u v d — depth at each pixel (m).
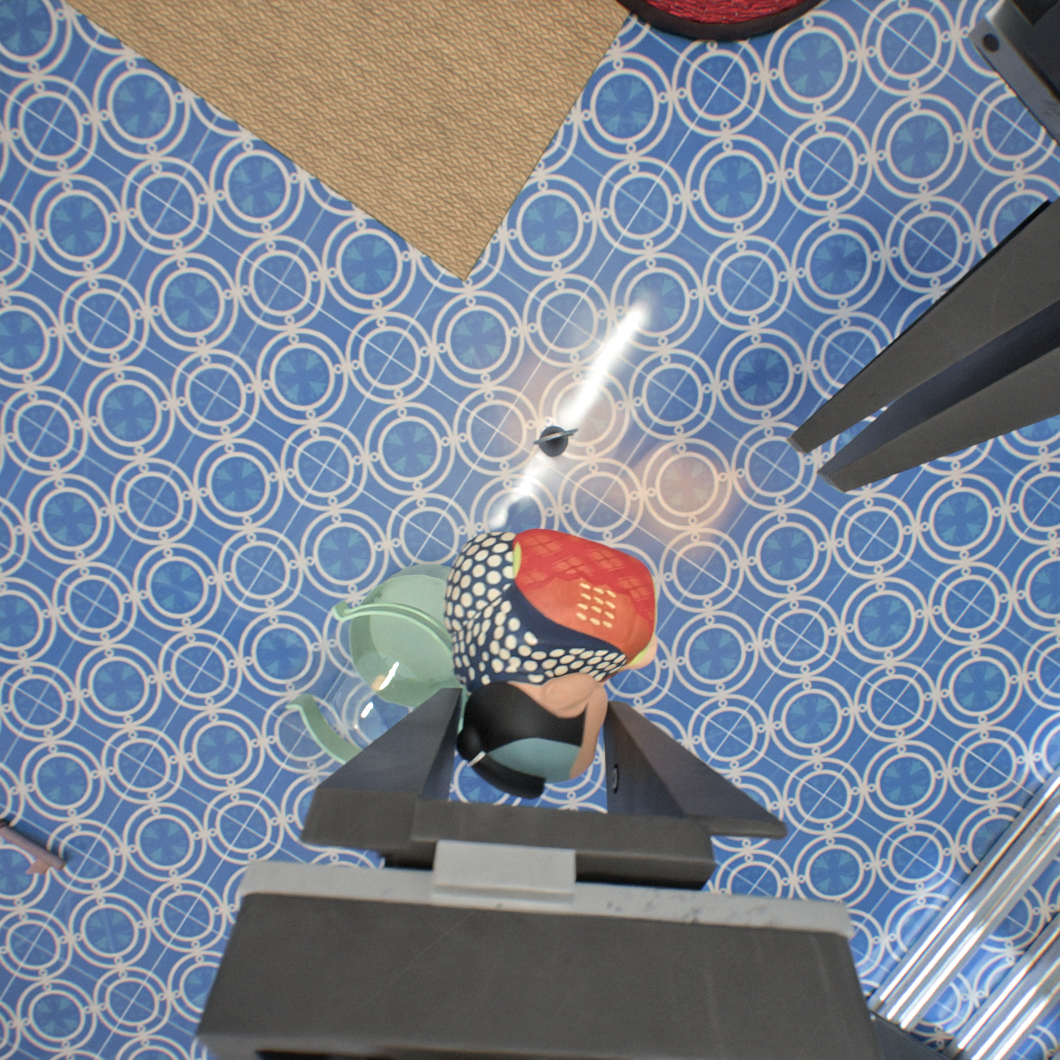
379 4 0.359
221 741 0.418
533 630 0.190
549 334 0.385
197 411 0.390
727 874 0.431
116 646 0.409
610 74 0.366
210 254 0.378
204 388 0.388
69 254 0.378
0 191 0.373
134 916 0.434
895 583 0.405
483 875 0.099
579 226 0.377
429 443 0.393
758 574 0.404
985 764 0.422
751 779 0.422
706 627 0.409
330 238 0.377
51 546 0.401
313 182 0.373
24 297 0.381
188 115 0.368
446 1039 0.087
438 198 0.372
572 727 0.187
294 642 0.409
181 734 0.417
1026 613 0.408
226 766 0.420
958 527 0.401
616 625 0.200
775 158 0.372
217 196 0.374
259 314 0.383
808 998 0.095
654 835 0.107
